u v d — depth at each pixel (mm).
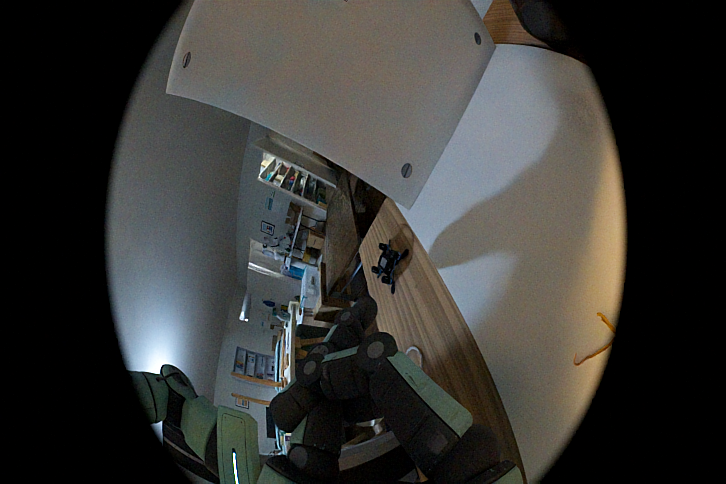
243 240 3607
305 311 1939
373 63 104
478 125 124
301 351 988
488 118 112
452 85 123
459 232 130
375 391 54
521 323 62
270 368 3324
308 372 69
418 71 113
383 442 427
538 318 52
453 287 122
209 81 60
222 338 2815
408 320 177
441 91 127
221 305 2780
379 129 139
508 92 87
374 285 257
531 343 51
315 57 91
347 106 121
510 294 76
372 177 164
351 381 63
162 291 607
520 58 61
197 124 827
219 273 2543
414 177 176
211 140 1236
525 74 62
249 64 73
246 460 86
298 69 92
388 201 282
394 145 151
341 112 123
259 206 3318
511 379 54
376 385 55
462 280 116
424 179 180
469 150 133
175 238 877
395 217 252
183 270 1097
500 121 99
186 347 997
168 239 735
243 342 3271
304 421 51
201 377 1288
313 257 3839
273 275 4514
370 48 96
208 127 1062
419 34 91
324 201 4701
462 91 128
